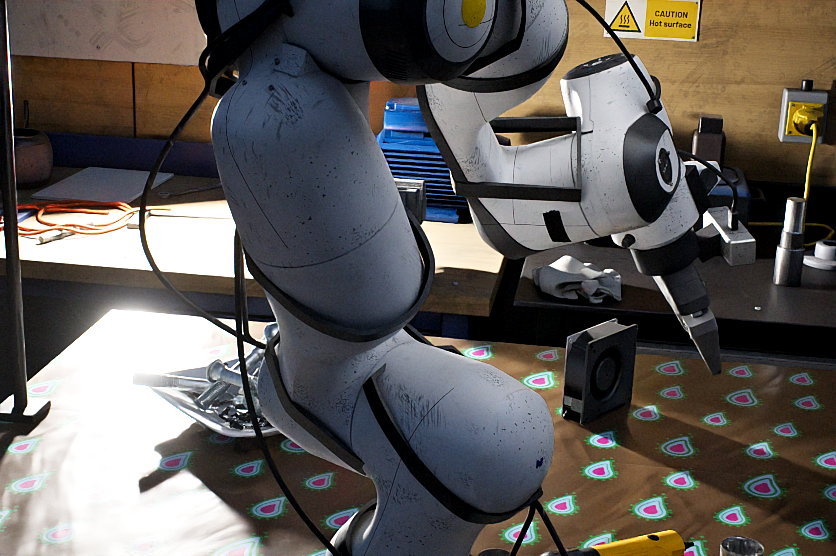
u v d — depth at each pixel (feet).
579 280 7.608
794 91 9.274
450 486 3.034
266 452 3.076
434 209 9.231
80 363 6.519
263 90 2.679
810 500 5.376
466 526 3.141
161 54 9.958
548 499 5.297
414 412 3.068
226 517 5.052
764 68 9.421
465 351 6.882
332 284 2.821
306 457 5.587
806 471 5.638
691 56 9.475
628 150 3.679
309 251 2.764
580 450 5.757
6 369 11.543
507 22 3.035
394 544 3.185
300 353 3.017
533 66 3.163
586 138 3.760
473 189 3.720
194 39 9.886
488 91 3.196
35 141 9.549
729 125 9.573
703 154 8.927
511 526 5.068
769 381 6.633
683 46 9.464
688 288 4.107
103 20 9.952
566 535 5.015
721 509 5.270
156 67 10.110
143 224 3.039
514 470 3.009
